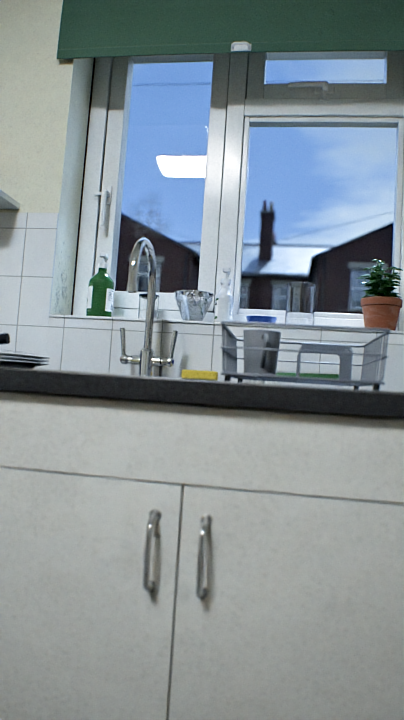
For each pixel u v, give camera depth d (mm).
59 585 1005
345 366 1257
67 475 1016
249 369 1162
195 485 995
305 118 1764
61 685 992
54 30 1725
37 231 1677
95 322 1629
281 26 1594
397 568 919
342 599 929
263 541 956
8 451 1037
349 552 933
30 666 1003
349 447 945
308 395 940
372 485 935
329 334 1525
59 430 1025
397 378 1490
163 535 982
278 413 967
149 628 975
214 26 1625
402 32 1539
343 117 1746
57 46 1719
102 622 988
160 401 978
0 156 1721
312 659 930
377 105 1720
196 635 962
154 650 971
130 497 996
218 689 949
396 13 1546
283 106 1765
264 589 950
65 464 1018
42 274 1665
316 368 1524
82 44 1685
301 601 939
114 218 1838
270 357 1155
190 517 977
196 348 1578
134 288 1314
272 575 949
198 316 1700
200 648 959
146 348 1489
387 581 920
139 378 986
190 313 1653
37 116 1712
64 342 1639
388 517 927
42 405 1033
